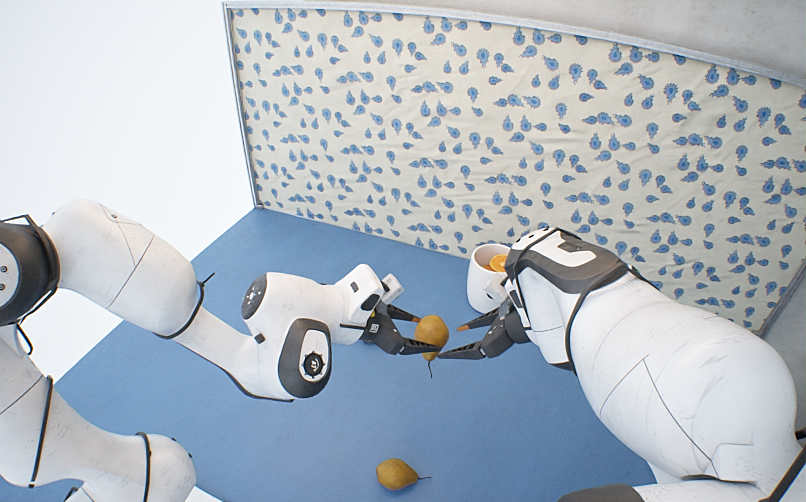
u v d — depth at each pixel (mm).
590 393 313
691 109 957
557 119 1107
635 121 1030
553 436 969
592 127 1082
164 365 1093
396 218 1489
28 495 775
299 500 843
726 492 180
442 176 1334
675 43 925
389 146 1342
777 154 922
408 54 1154
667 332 249
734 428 195
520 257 527
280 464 904
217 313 1251
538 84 1074
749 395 196
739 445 193
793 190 948
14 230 365
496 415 1016
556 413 1018
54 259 396
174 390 1035
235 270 1402
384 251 1496
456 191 1345
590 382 311
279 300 606
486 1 1037
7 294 348
